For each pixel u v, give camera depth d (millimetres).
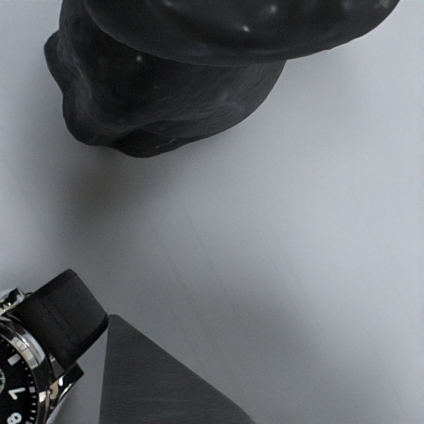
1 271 161
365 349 178
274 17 63
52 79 161
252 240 171
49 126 161
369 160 176
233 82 116
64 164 162
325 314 175
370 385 179
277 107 171
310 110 172
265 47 67
